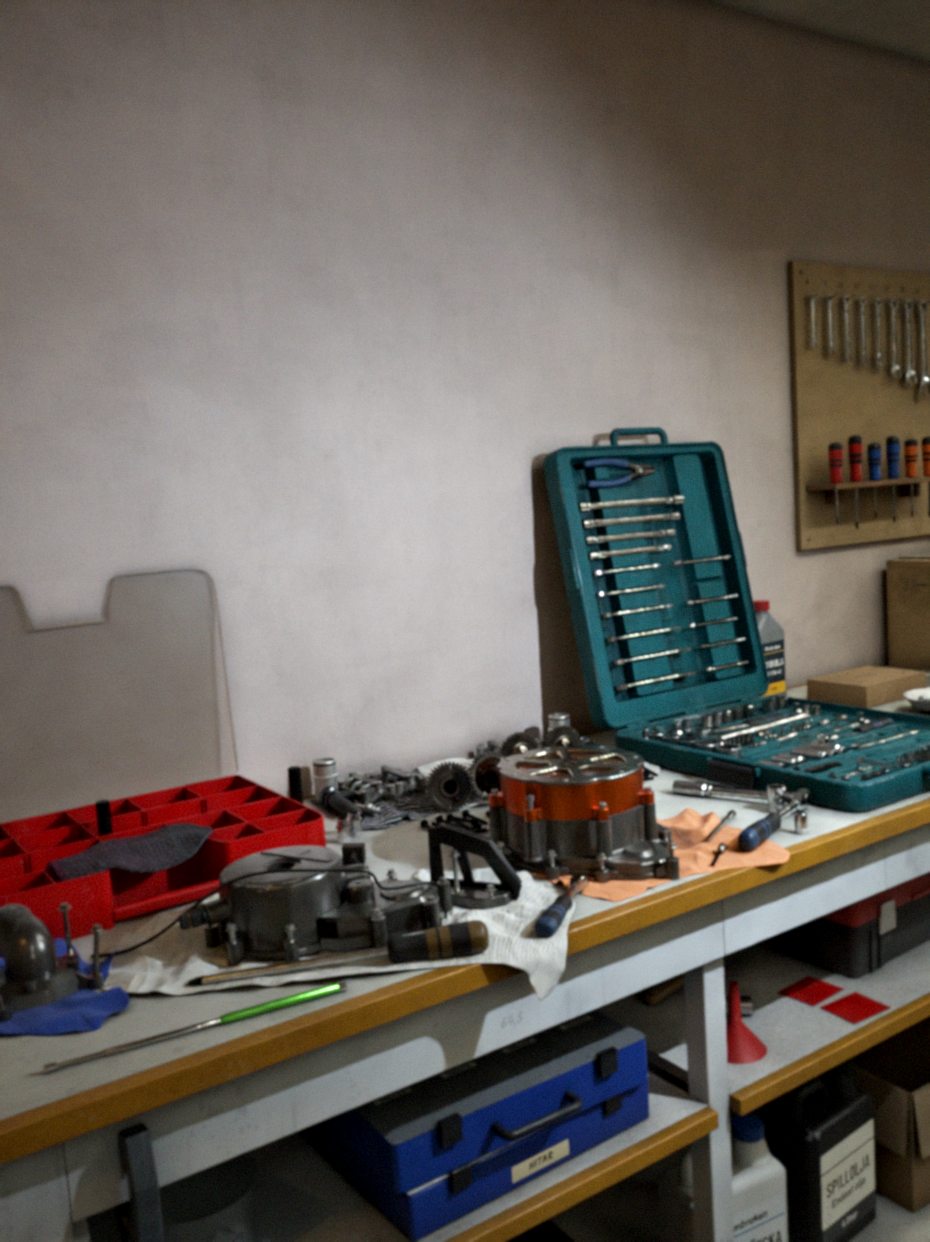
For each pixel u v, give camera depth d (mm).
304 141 1806
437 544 1999
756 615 2373
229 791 1663
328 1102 1119
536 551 2128
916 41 2579
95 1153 988
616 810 1415
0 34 1541
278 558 1826
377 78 1874
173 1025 1066
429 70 1930
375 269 1894
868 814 1576
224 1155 1058
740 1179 1641
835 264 2571
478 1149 1278
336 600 1891
